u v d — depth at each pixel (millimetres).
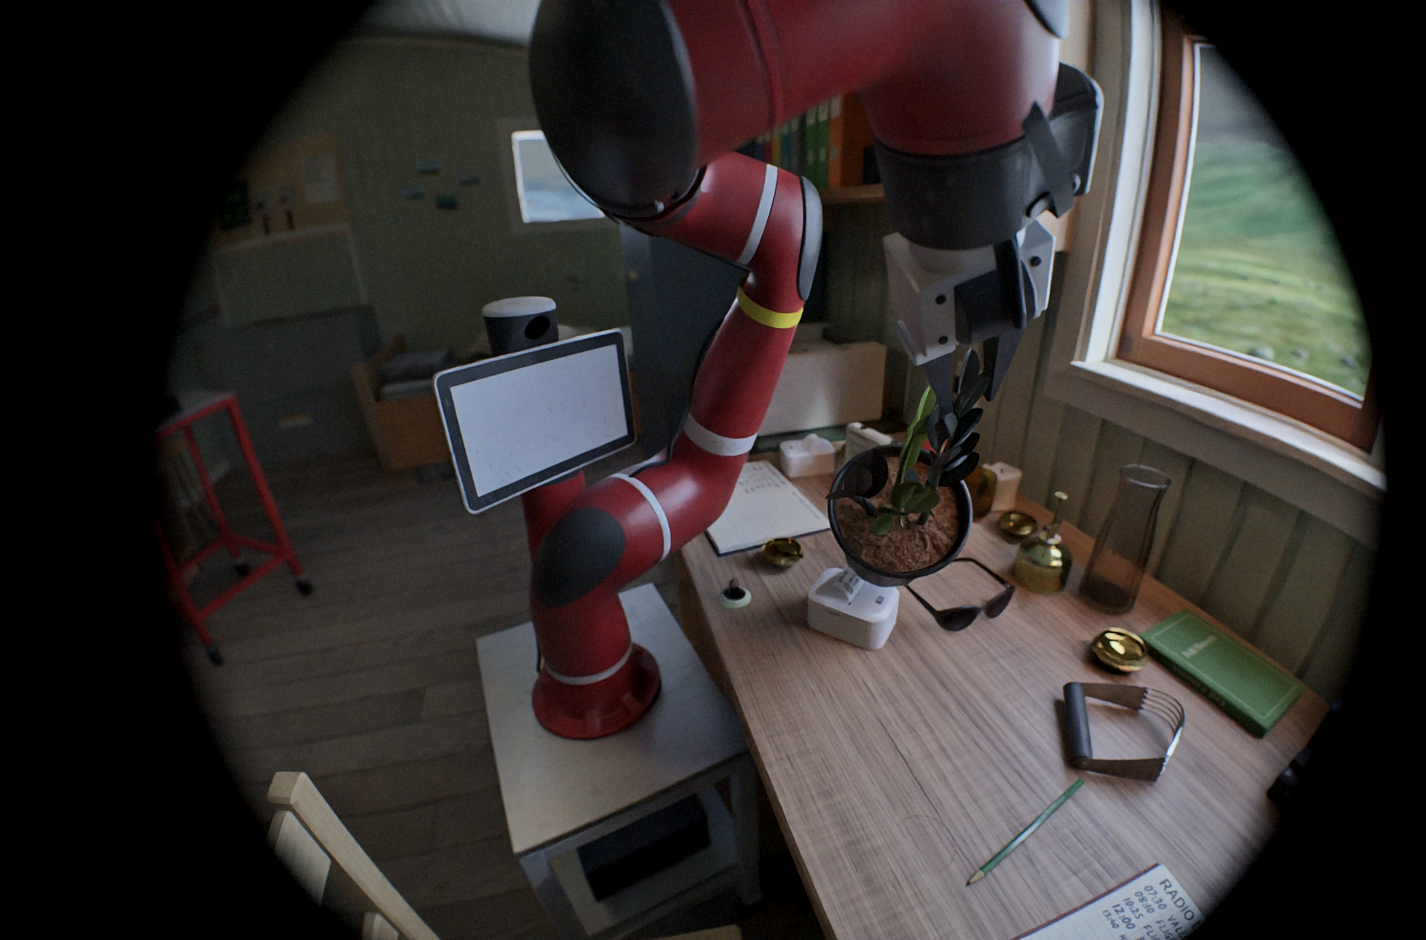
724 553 884
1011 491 987
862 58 167
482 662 913
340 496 2659
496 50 2942
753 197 512
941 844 462
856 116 1021
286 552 1821
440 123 3021
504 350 585
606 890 846
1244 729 540
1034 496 1067
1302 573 603
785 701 617
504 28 2625
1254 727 530
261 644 1653
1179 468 764
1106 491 900
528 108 3160
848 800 506
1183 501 771
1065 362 932
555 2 137
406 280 3325
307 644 1674
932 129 205
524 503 683
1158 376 819
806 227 538
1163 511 800
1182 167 741
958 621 708
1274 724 535
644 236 1620
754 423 704
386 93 2833
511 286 3575
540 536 691
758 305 588
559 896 690
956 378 1185
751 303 593
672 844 885
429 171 3109
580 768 733
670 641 966
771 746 563
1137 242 822
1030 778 517
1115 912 379
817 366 1315
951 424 409
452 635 1752
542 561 650
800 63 158
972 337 292
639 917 839
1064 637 699
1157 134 747
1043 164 219
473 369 549
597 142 172
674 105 153
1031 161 219
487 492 597
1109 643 662
